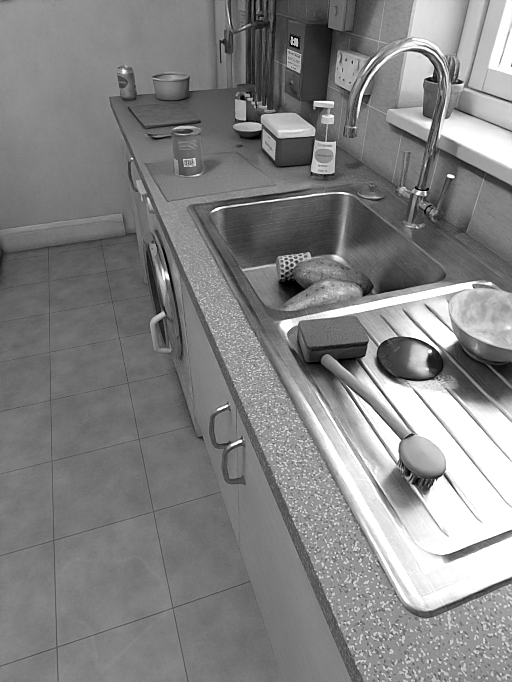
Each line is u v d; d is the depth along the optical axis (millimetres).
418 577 451
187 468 1615
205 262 906
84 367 1997
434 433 596
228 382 687
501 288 843
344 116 1380
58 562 1361
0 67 2204
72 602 1277
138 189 1551
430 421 611
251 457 842
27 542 1405
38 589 1301
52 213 2705
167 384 1925
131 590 1304
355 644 409
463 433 596
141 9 2247
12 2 2071
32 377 1948
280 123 1286
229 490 1198
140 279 2530
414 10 1023
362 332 697
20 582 1315
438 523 499
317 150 1186
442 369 687
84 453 1658
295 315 774
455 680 388
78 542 1408
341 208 1190
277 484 533
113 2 2194
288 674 941
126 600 1283
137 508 1497
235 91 2009
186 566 1357
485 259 927
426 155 933
